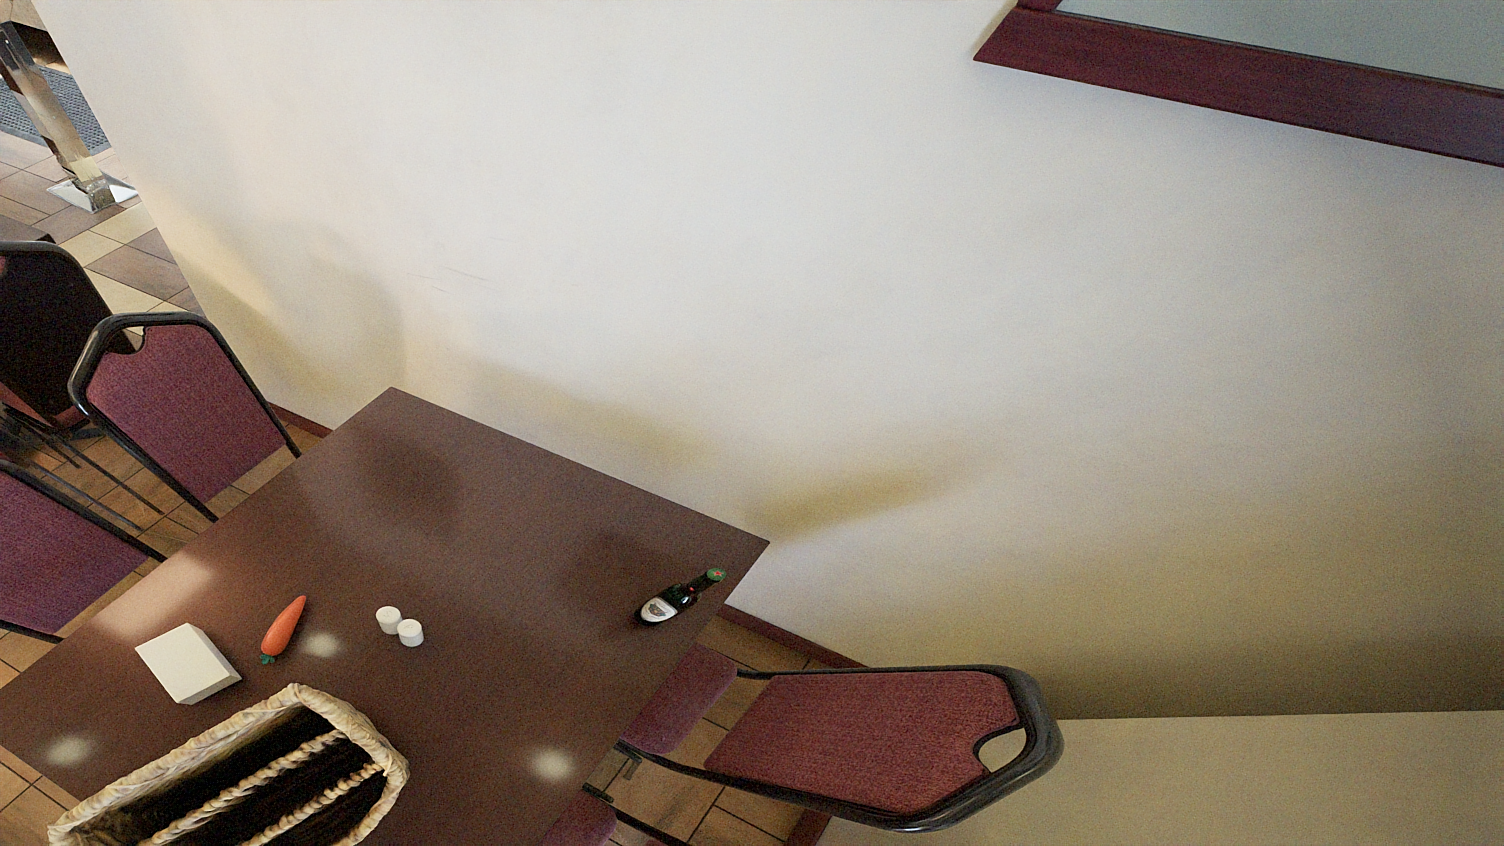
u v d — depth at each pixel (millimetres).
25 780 1424
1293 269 471
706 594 824
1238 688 900
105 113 1022
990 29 438
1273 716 737
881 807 616
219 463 1135
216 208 1106
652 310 817
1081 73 426
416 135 757
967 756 592
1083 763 898
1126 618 887
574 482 915
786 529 1112
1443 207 408
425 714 750
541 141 682
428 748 730
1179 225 481
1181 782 767
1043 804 901
